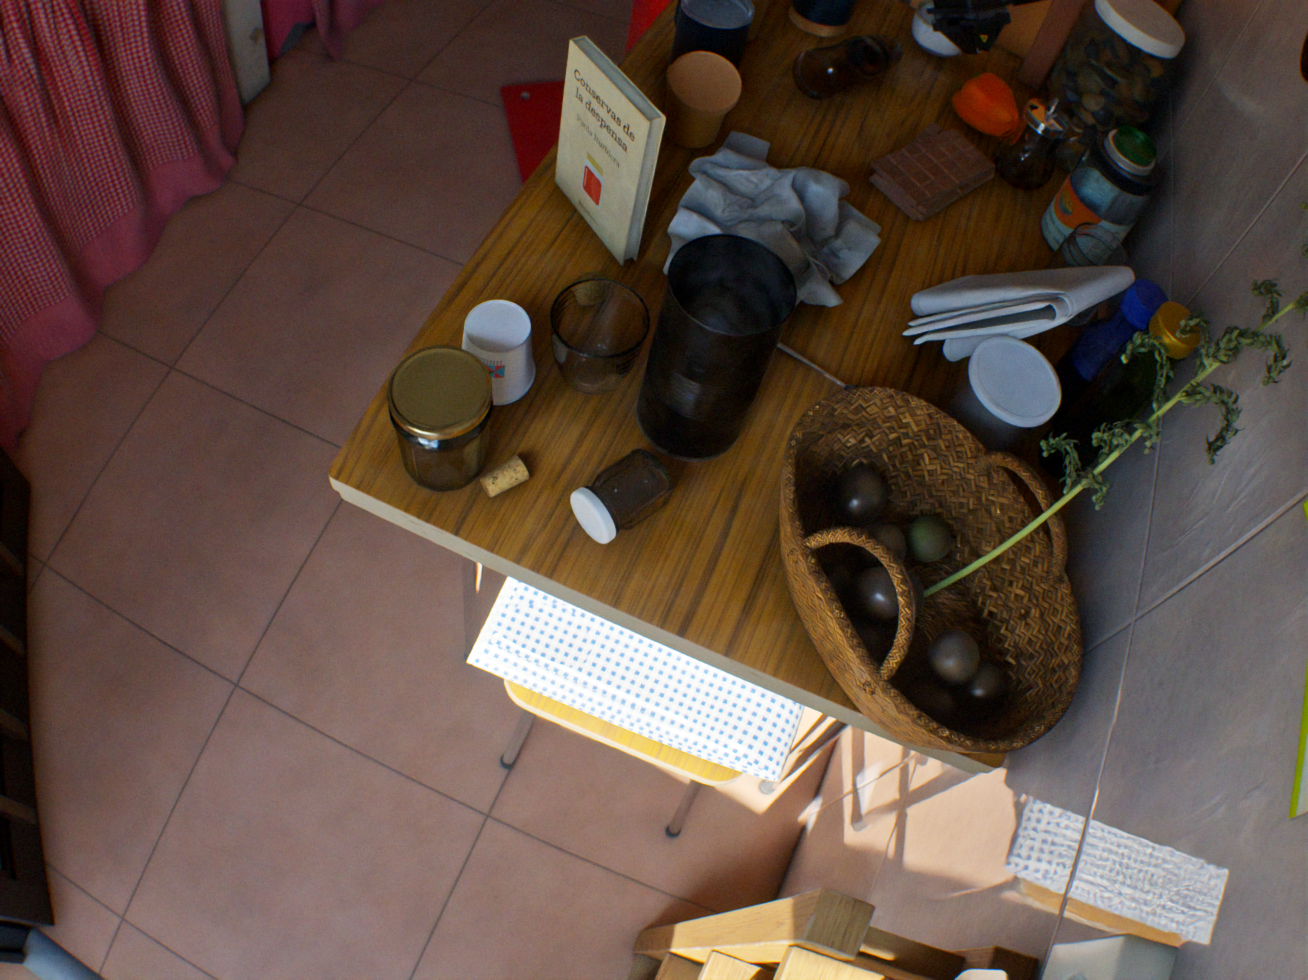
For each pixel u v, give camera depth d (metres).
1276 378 0.604
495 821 1.472
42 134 1.375
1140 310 0.829
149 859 1.343
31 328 1.623
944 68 1.258
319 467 1.685
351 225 1.926
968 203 1.133
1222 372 0.706
